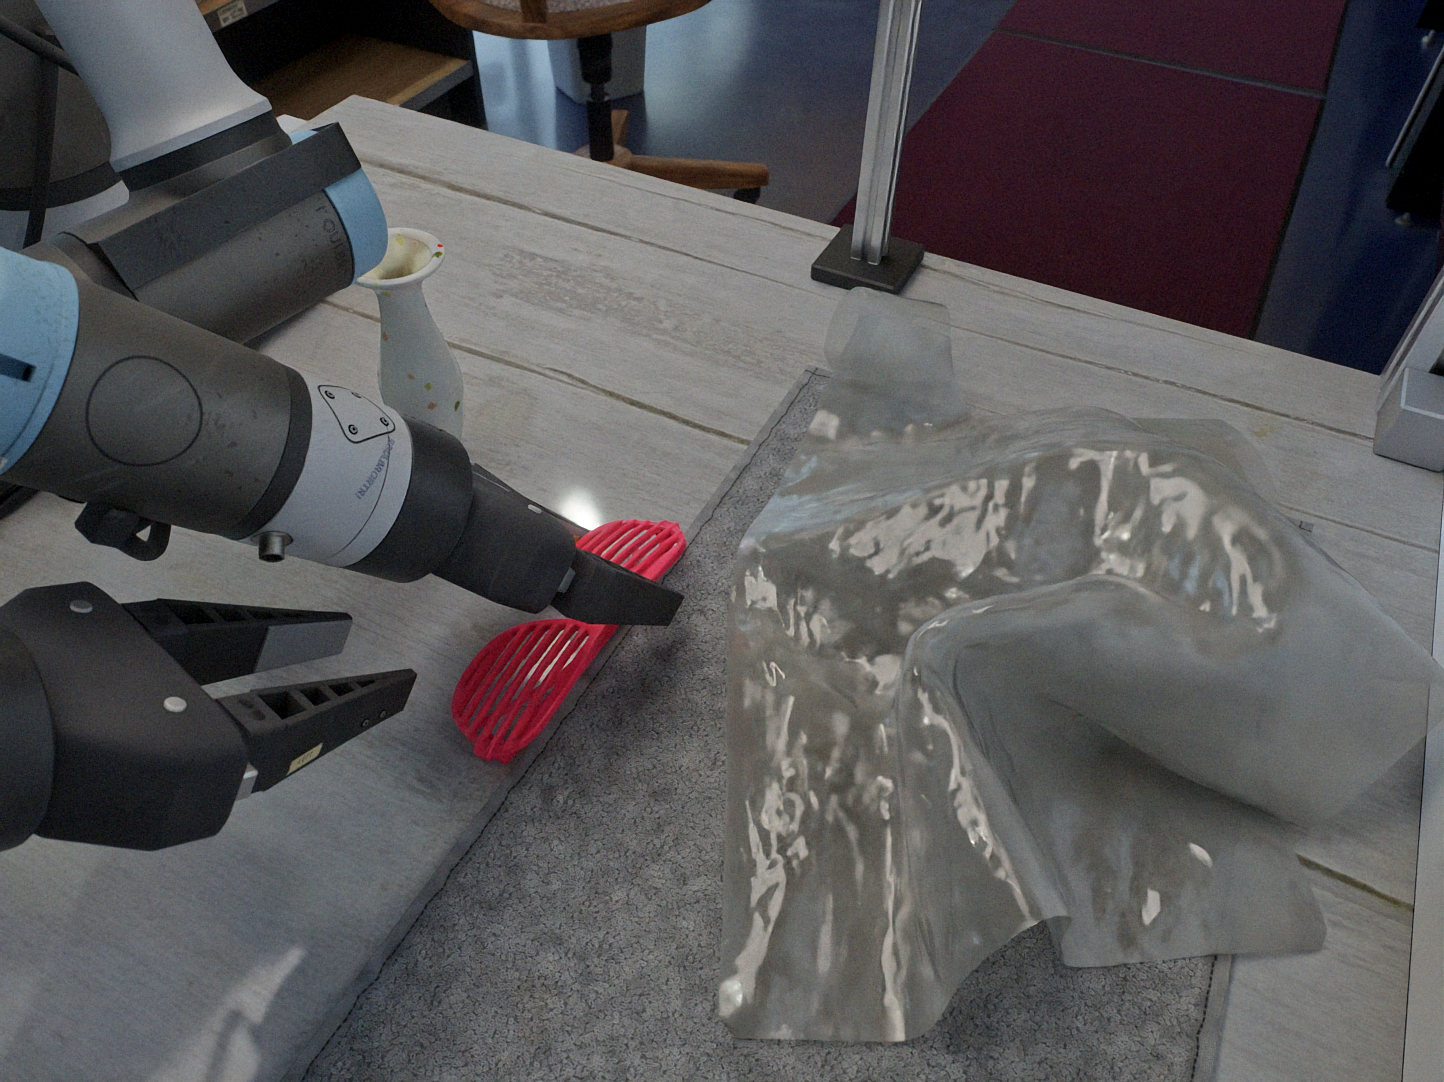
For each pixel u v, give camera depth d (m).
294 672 0.502
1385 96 2.886
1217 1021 0.397
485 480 0.440
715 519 0.568
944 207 2.453
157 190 0.400
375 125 0.869
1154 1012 0.399
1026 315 0.705
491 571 0.415
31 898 0.427
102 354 0.301
